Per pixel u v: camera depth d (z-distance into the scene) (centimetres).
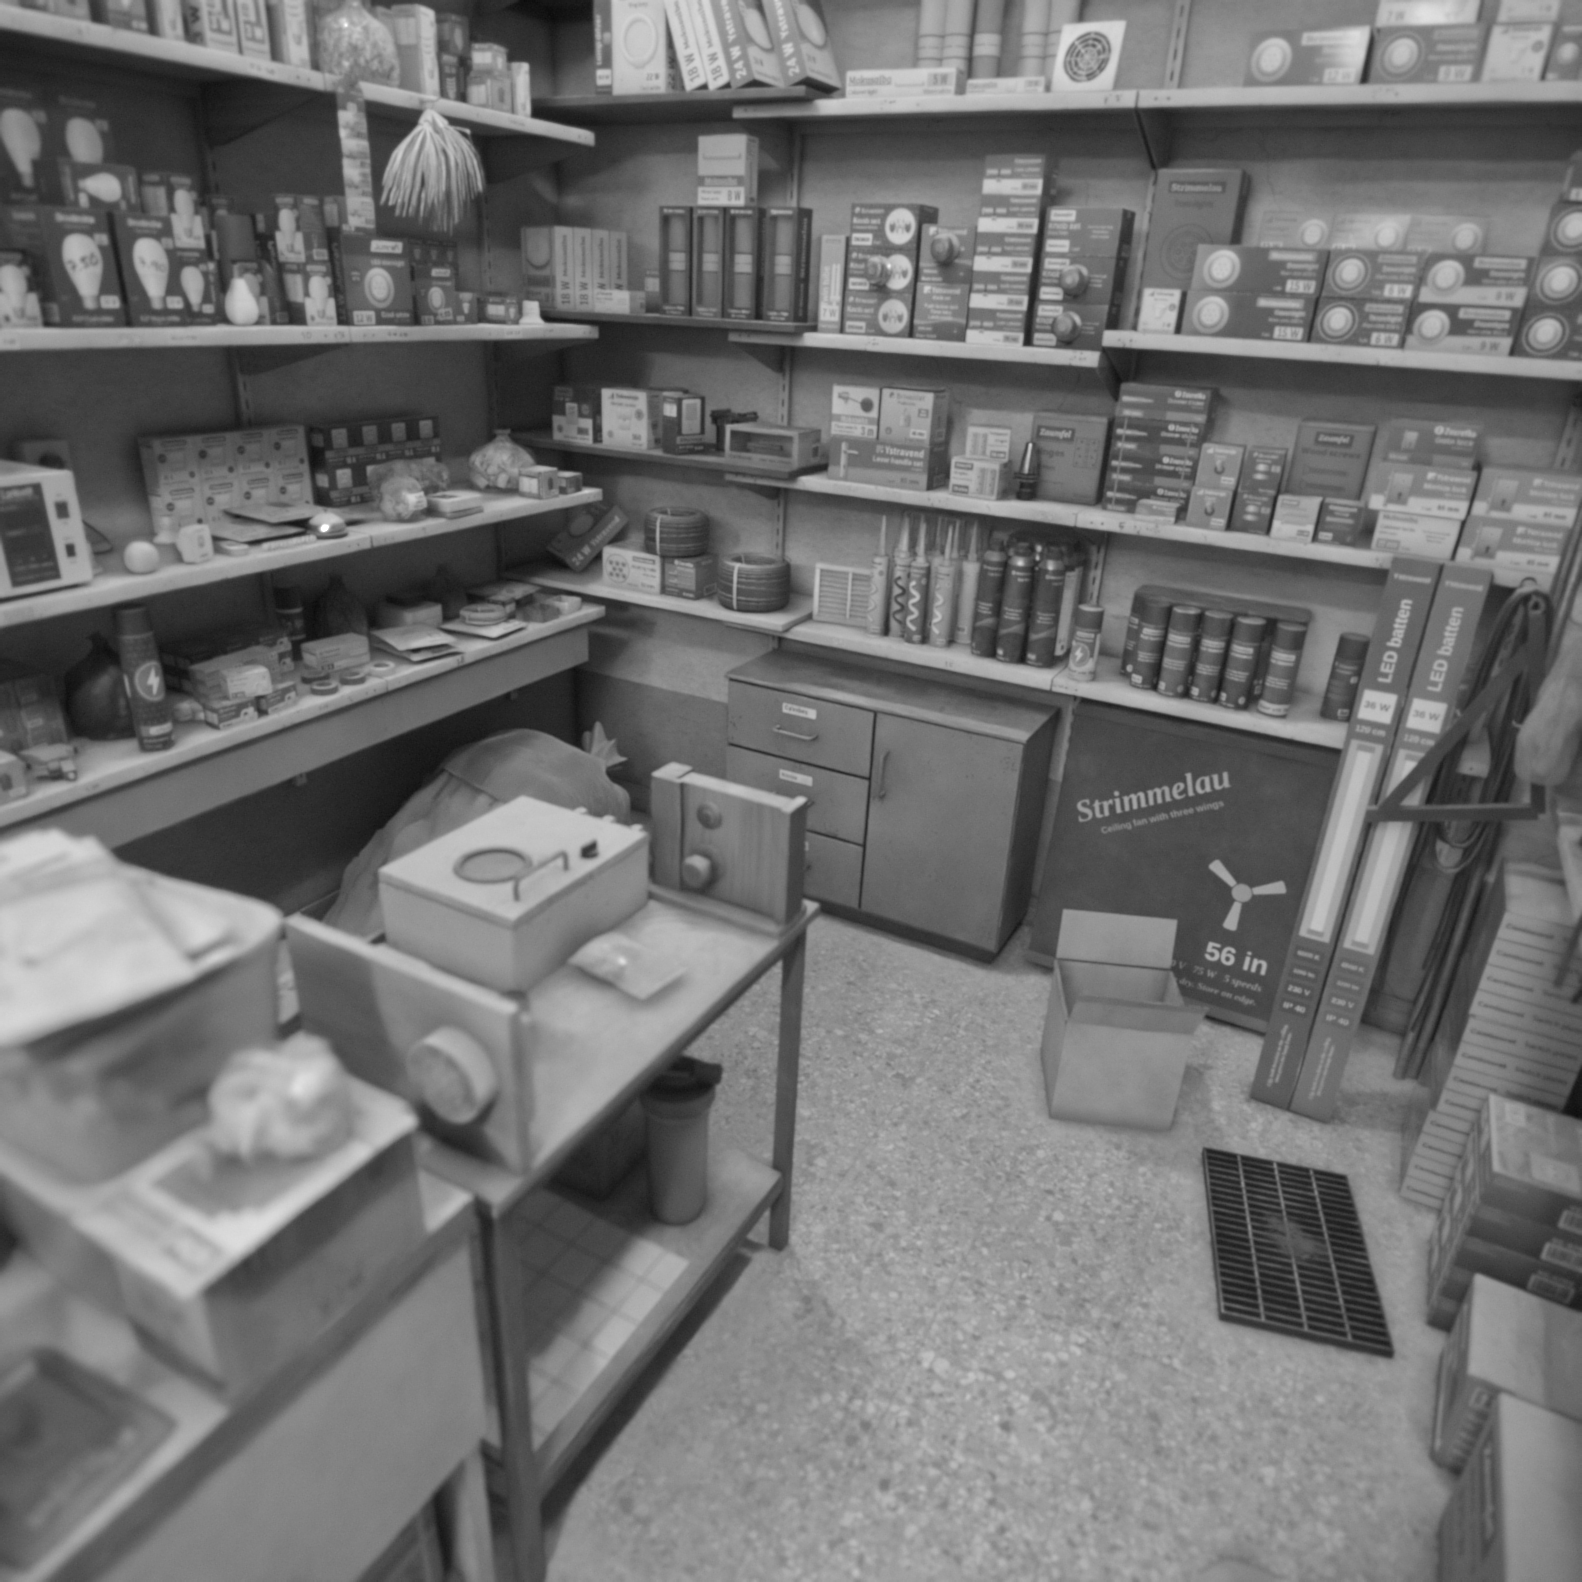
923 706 296.5
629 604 363.2
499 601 306.6
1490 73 194.6
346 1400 109.0
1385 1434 184.0
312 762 249.8
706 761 370.2
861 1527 166.6
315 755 250.1
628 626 366.5
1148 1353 196.9
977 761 286.1
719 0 249.7
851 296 267.9
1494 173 220.9
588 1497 168.9
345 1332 105.2
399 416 293.1
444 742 337.0
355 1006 130.5
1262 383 253.8
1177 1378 192.5
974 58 248.1
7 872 103.9
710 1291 205.3
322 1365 104.7
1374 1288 209.9
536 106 279.4
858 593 303.2
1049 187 242.3
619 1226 192.4
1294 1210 229.5
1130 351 260.2
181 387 239.5
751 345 290.5
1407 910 278.3
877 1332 198.7
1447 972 262.2
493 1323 134.2
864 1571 160.7
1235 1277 212.0
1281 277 222.7
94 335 185.7
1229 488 239.7
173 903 101.1
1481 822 223.5
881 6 264.9
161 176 195.1
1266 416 255.8
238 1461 97.8
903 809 301.8
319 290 223.8
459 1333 123.6
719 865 179.0
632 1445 177.0
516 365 326.2
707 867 176.0
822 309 272.2
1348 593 260.2
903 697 302.4
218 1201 92.7
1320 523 232.5
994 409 285.1
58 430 219.5
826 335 268.8
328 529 239.5
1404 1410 188.3
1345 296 216.7
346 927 296.6
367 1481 115.0
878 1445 178.9
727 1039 274.9
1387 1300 209.7
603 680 379.7
